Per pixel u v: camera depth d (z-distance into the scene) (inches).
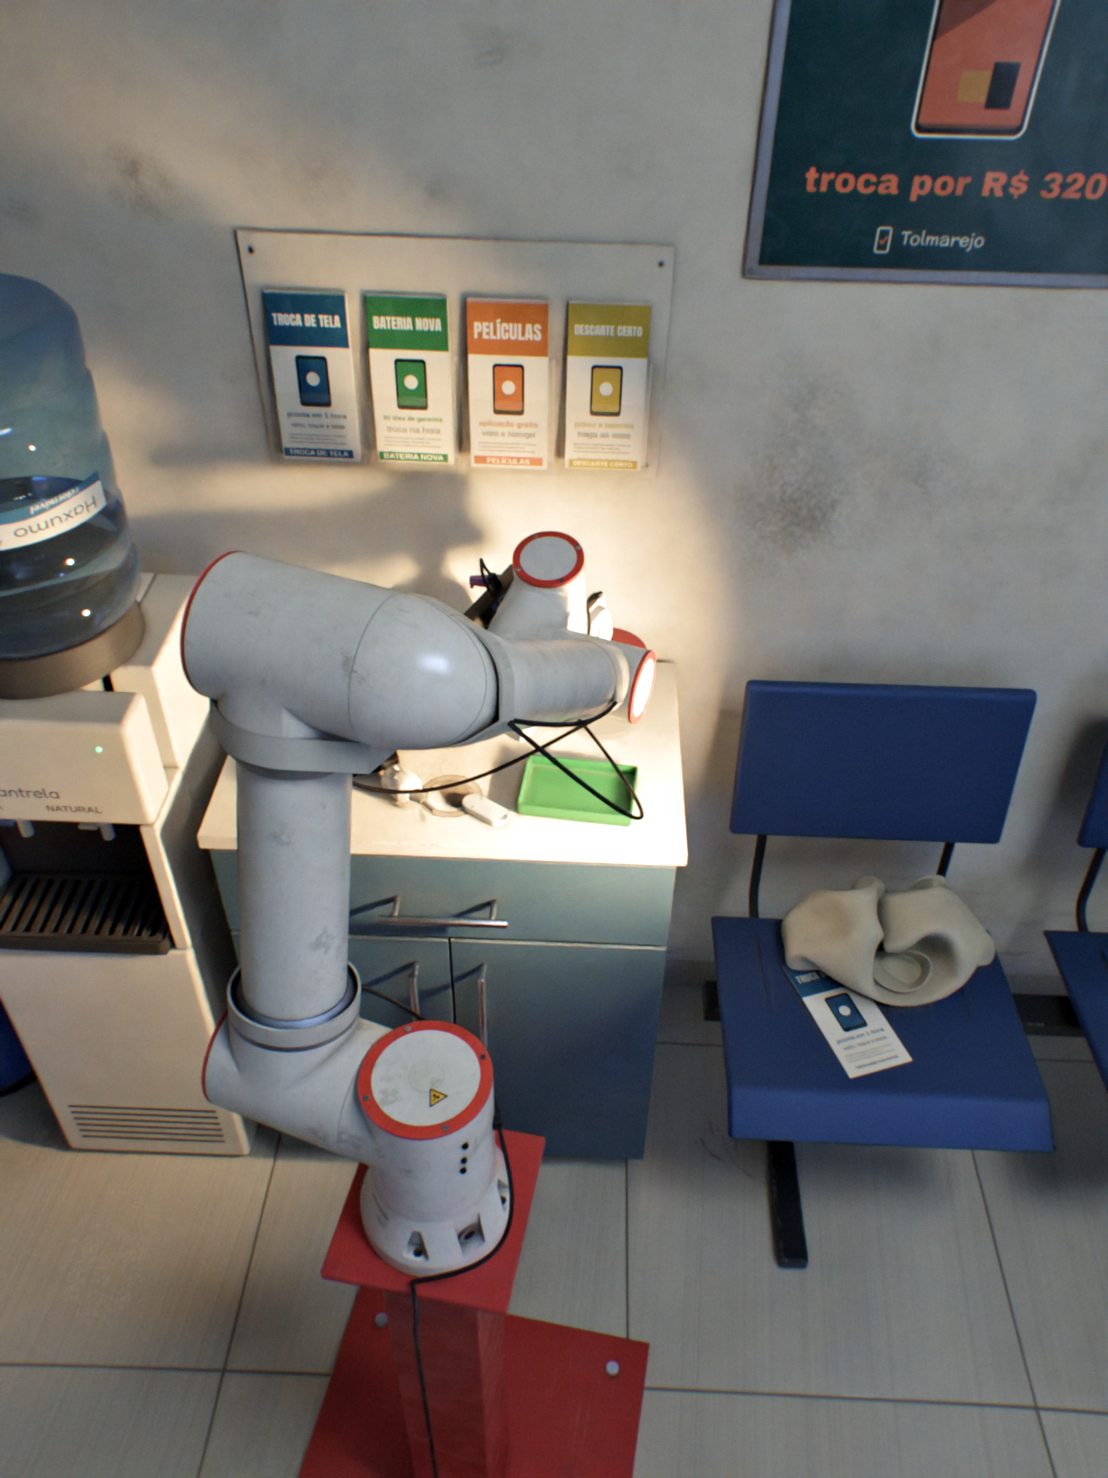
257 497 64.68
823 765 70.01
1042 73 50.11
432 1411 54.44
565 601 50.20
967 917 71.44
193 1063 72.26
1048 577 66.40
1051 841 79.78
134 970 66.50
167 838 60.78
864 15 48.93
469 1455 57.20
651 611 68.66
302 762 34.79
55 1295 72.66
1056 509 63.65
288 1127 41.35
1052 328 57.37
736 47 50.12
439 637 32.81
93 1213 76.61
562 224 54.94
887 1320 72.57
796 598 67.78
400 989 66.21
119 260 56.69
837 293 56.59
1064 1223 77.53
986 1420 68.53
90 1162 79.27
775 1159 78.93
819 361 58.75
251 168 53.82
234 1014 40.27
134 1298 72.59
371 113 52.19
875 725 68.53
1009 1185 79.46
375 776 62.21
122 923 65.08
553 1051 69.60
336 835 37.48
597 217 54.69
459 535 65.77
